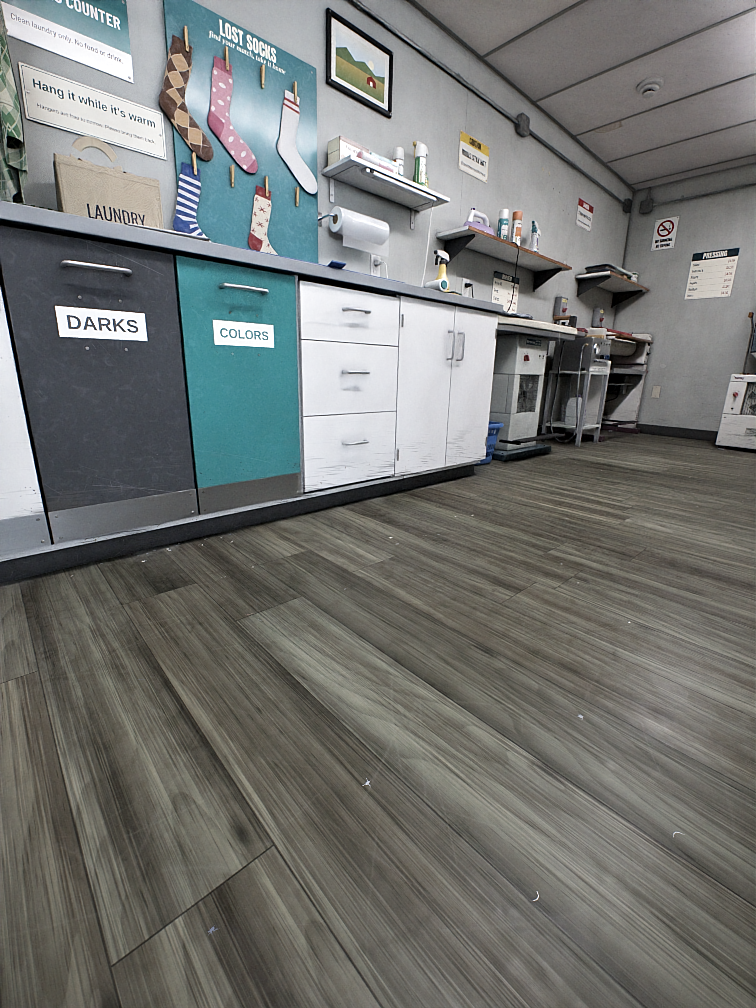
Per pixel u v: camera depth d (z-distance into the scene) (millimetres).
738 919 452
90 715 707
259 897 467
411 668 846
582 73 2559
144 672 813
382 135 2167
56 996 382
